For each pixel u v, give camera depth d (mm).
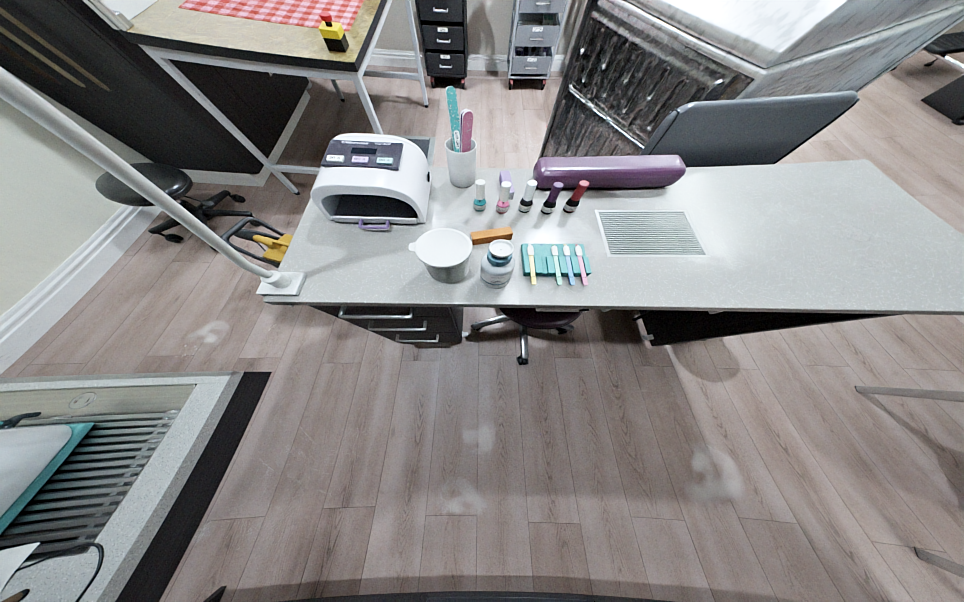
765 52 567
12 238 1109
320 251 487
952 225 1519
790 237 518
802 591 840
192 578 826
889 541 901
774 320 721
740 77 623
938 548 903
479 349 1147
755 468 967
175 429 841
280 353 1127
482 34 2169
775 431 1024
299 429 992
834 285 467
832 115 596
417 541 852
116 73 1098
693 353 1158
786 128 612
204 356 1119
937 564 864
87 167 1281
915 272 481
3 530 744
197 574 829
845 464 986
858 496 947
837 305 449
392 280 459
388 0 1257
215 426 883
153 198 247
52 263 1184
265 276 400
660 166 536
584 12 859
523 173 606
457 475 929
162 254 1362
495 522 874
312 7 1088
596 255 493
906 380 1130
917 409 1081
